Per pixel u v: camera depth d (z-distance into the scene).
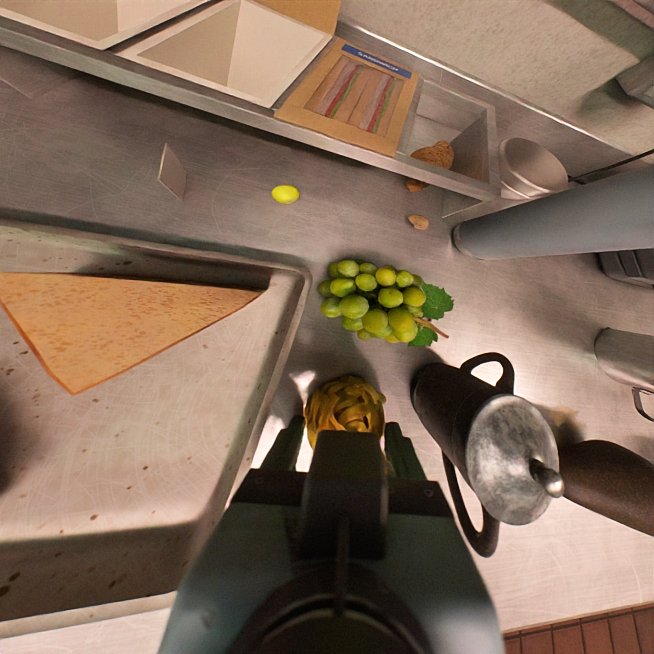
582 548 0.195
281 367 0.165
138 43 0.167
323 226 0.253
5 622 0.096
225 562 0.065
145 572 0.116
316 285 0.222
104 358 0.121
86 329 0.124
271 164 0.267
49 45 0.148
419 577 0.065
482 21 0.288
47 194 0.186
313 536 0.070
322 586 0.057
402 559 0.069
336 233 0.254
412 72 0.277
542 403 0.242
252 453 0.141
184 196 0.220
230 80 0.271
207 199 0.225
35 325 0.119
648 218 0.136
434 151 0.307
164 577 0.116
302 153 0.289
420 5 0.284
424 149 0.314
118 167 0.213
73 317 0.124
